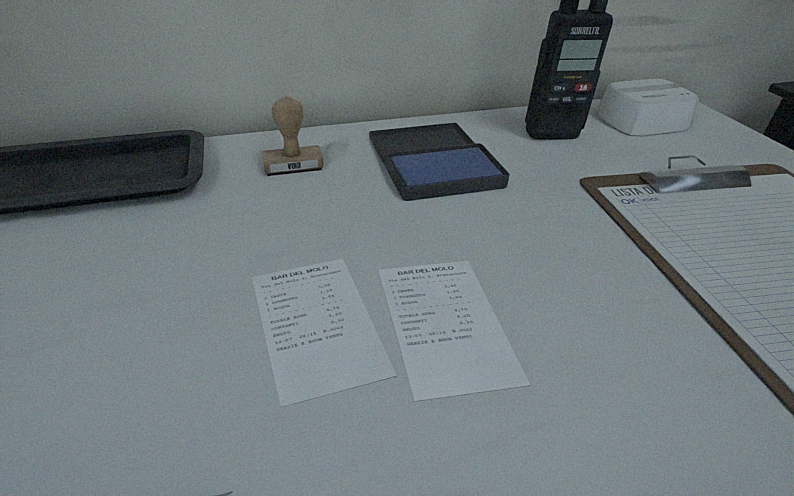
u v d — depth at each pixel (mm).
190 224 448
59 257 411
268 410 298
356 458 274
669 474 267
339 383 312
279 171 512
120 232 438
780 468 269
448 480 264
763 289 374
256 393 307
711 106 738
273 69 563
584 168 527
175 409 298
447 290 378
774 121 714
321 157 513
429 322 352
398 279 388
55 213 462
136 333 346
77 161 531
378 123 616
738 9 648
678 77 693
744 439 282
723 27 659
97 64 520
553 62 518
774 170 517
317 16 539
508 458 274
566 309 363
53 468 270
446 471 268
